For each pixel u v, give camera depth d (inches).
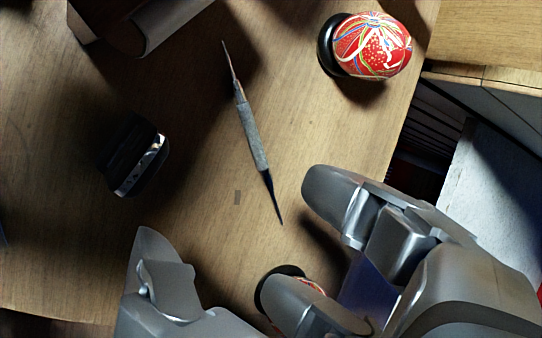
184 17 5.10
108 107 8.51
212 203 10.29
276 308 7.15
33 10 7.17
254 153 10.27
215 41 9.33
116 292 9.55
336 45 9.75
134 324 3.15
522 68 10.91
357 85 11.61
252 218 10.97
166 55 8.86
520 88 10.40
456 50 13.22
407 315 3.46
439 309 2.80
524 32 10.99
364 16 9.24
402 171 45.77
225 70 9.63
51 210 8.36
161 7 4.53
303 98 10.85
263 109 10.36
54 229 8.47
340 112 11.54
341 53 9.62
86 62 8.04
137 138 7.05
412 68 12.51
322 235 12.30
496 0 12.06
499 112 13.98
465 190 16.77
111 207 9.05
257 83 10.11
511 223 19.87
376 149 12.53
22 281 8.28
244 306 11.55
